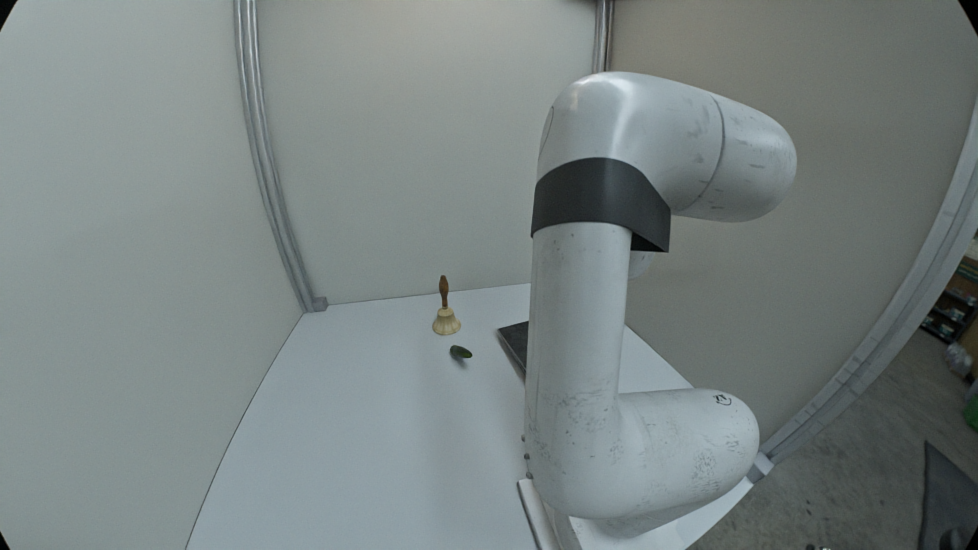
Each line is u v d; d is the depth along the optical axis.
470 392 0.463
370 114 0.508
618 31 0.473
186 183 0.263
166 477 0.161
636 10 0.398
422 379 0.487
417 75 0.491
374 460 0.328
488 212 0.719
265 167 0.459
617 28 0.472
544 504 0.266
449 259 0.762
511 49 0.506
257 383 0.415
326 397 0.423
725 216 0.117
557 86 0.579
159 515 0.128
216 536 0.170
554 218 0.101
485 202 0.702
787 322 0.265
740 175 0.090
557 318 0.100
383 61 0.454
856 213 0.157
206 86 0.264
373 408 0.415
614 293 0.088
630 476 0.094
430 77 0.501
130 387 0.152
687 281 0.459
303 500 0.253
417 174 0.613
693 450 0.097
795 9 0.137
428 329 0.637
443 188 0.650
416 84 0.502
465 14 0.438
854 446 0.659
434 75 0.501
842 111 0.141
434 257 0.745
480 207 0.705
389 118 0.526
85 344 0.106
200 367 0.276
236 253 0.399
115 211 0.147
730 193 0.099
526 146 0.648
